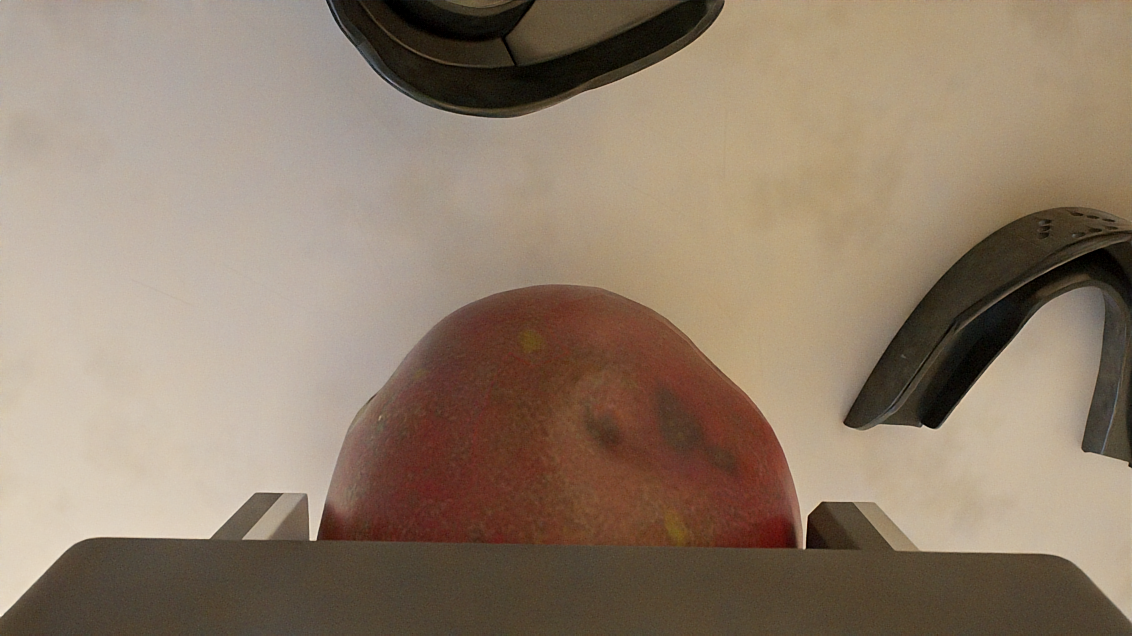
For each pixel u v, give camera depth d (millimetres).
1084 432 251
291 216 205
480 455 164
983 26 214
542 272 217
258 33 193
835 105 215
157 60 192
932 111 218
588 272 218
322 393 218
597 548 125
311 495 225
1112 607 114
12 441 211
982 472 251
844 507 183
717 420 178
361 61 197
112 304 205
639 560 122
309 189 204
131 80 192
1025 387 244
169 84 193
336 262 209
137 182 198
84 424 212
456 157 206
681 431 173
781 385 234
